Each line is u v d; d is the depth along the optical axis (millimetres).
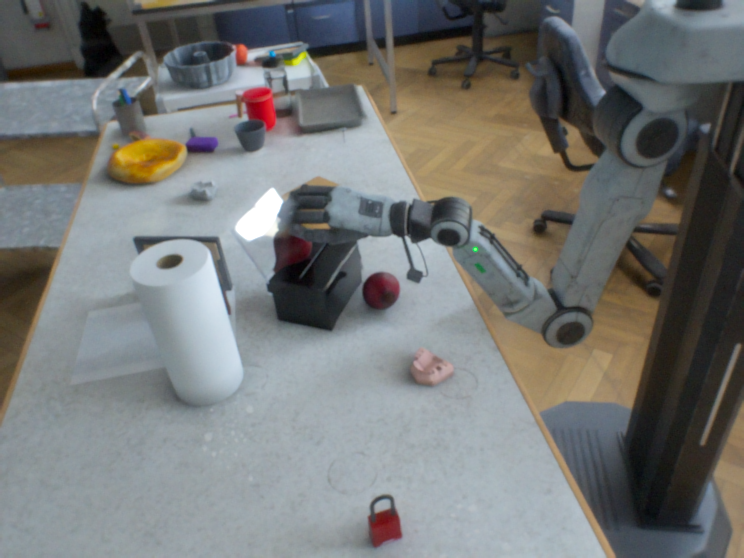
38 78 5237
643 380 1478
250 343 1182
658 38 888
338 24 4936
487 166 3443
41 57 5263
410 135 3828
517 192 3201
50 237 2740
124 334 1230
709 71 869
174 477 957
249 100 1864
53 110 2538
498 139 3692
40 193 3075
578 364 2235
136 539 880
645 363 1463
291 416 1034
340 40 5010
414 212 1075
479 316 1192
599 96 2085
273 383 1096
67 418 1069
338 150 1801
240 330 1214
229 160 1804
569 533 838
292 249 1157
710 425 1246
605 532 1463
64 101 2611
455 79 4501
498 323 2437
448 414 1012
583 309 1209
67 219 2853
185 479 952
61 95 2671
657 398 1375
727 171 1025
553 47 2151
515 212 3054
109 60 4344
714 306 1093
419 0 4948
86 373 1151
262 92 1878
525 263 2726
